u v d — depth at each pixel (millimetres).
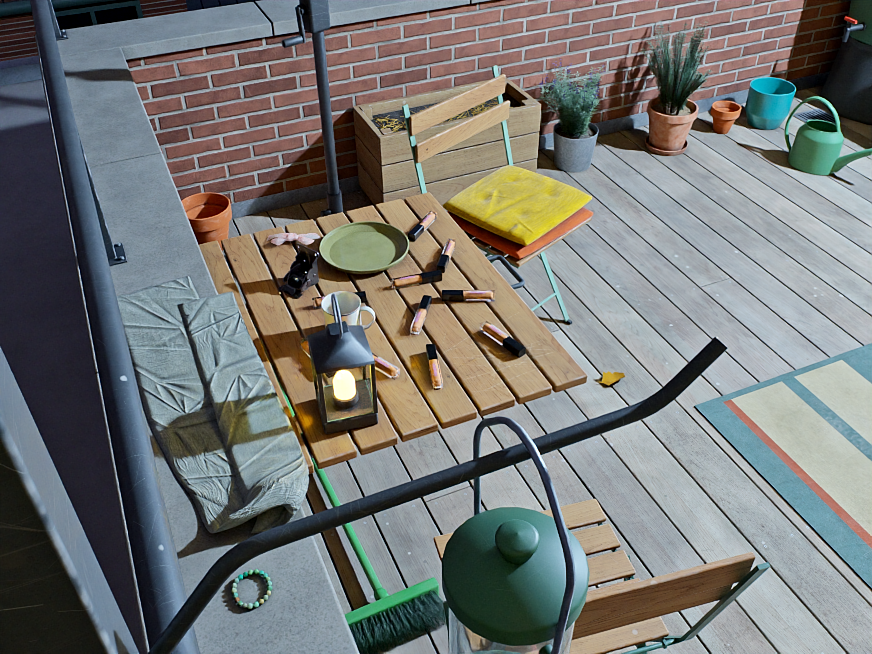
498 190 2540
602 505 2289
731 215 3432
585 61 3728
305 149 3426
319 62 2605
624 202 3527
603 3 3590
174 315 1706
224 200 3264
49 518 256
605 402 2600
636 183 3649
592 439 2479
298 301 1807
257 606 1182
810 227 3353
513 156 3461
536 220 2409
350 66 3293
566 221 2483
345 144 3487
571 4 3530
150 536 845
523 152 3469
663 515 2259
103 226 1812
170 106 3100
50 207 3575
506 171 2637
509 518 433
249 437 1435
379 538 2216
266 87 3206
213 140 3245
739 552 2164
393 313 1771
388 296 1817
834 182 3627
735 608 2039
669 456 2423
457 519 2260
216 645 1141
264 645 1140
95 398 2653
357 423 1500
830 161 3631
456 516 2268
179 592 804
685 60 3600
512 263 2401
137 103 2519
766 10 3974
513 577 403
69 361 2794
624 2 3630
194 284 1794
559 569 408
